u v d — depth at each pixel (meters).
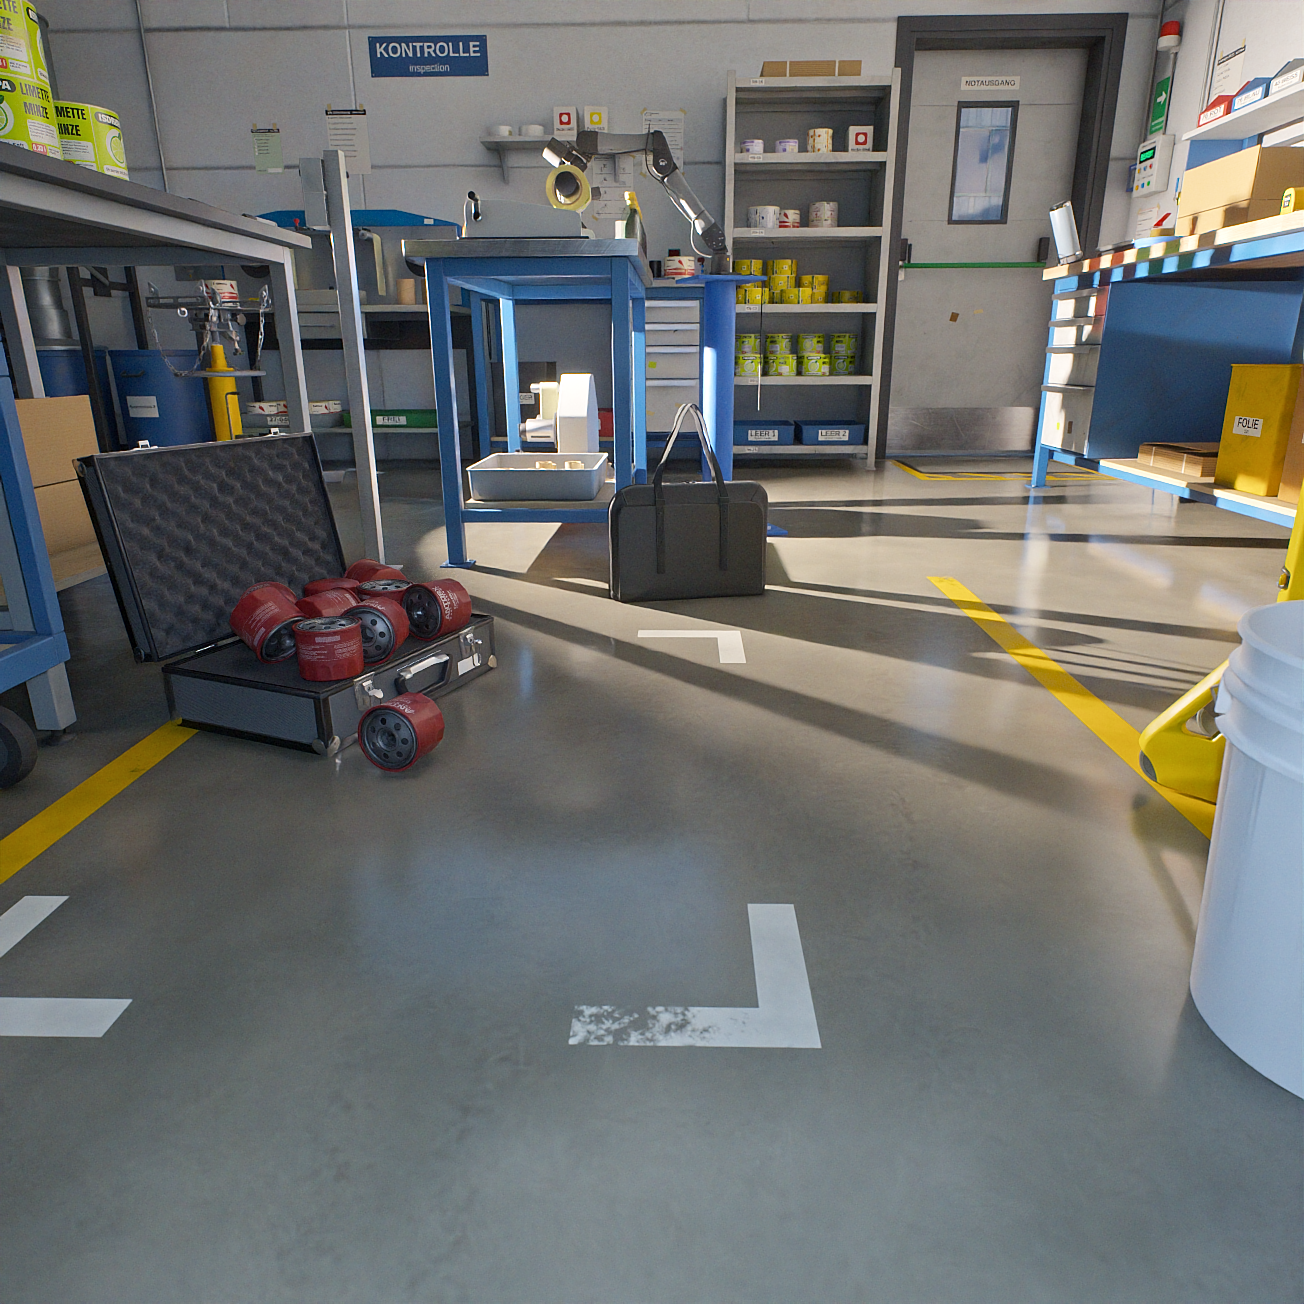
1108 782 1.294
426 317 4.461
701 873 1.072
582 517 2.584
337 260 2.308
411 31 4.623
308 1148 0.703
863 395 4.937
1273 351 3.432
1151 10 4.512
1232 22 3.891
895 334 5.200
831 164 4.520
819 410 5.127
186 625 1.546
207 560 1.593
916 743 1.426
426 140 4.774
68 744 1.437
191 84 4.722
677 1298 0.590
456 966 0.912
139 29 4.652
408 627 1.542
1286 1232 0.633
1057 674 1.725
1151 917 0.985
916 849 1.122
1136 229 4.709
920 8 4.535
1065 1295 0.591
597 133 2.827
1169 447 3.333
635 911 1.000
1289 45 3.522
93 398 4.658
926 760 1.366
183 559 1.542
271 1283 0.601
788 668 1.767
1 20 1.292
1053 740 1.435
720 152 4.756
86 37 4.668
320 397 5.195
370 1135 0.715
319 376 5.159
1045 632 1.986
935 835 1.154
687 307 4.389
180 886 1.051
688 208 2.857
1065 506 3.599
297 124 4.767
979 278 5.097
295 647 1.516
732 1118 0.729
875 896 1.026
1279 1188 0.666
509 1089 0.759
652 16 4.575
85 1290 0.597
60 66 4.712
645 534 2.199
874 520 3.319
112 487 1.436
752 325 4.997
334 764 1.362
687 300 4.379
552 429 3.126
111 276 5.023
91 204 1.492
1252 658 0.747
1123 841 1.138
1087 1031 0.820
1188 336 3.424
